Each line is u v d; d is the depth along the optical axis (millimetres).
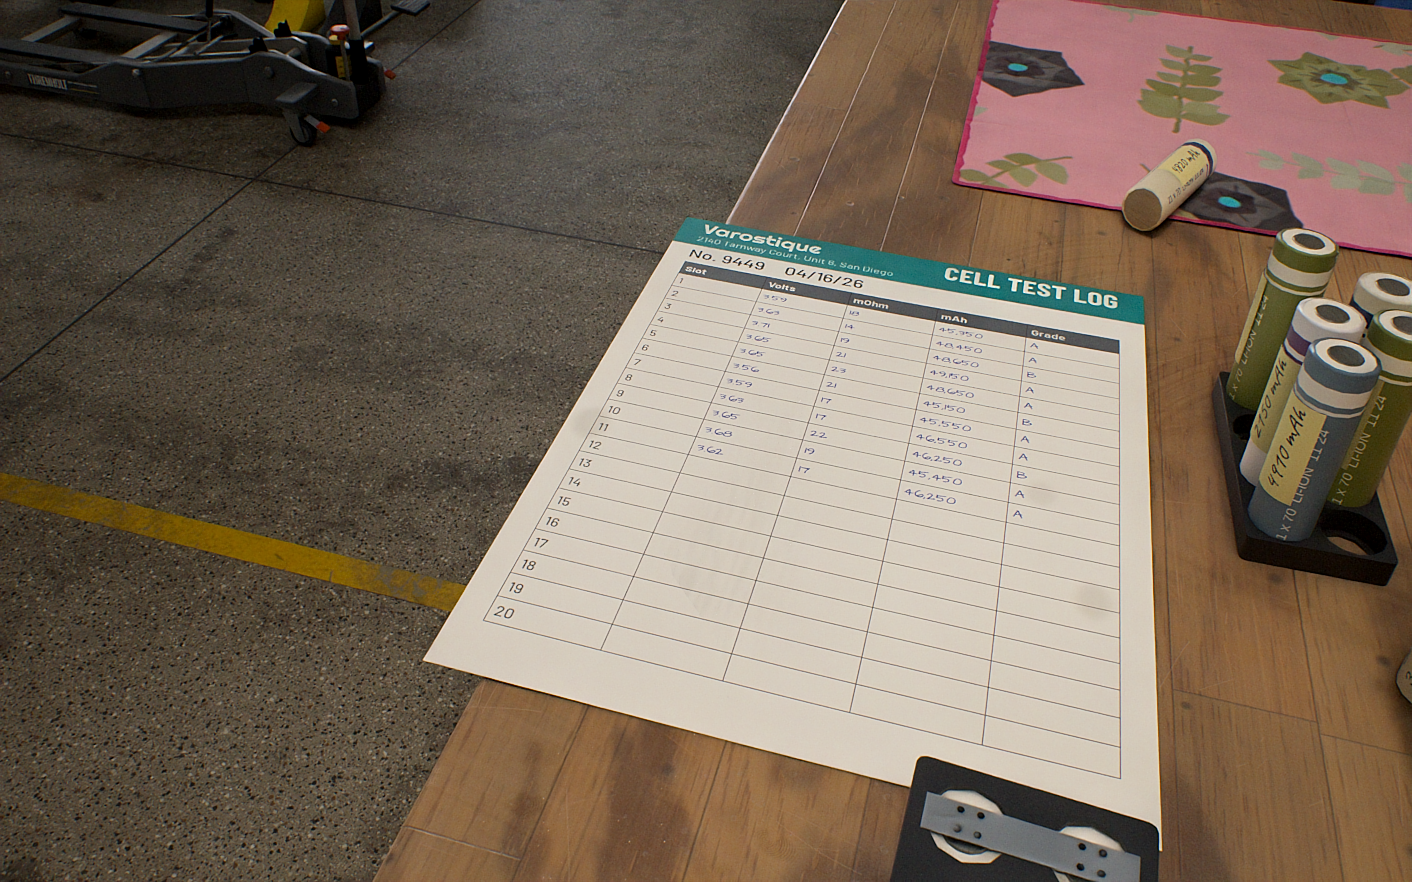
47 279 2207
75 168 2547
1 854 1310
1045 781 325
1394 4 1491
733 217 566
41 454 1827
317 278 2248
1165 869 307
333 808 1371
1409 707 351
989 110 672
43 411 1908
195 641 1554
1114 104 686
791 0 3548
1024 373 475
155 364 2017
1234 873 307
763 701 343
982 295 520
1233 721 345
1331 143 656
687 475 418
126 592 1615
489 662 349
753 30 3344
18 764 1399
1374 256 562
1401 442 451
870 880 301
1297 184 615
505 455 1870
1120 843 227
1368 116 687
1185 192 573
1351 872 308
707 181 2621
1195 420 456
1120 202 591
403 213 2454
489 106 2878
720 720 337
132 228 2363
